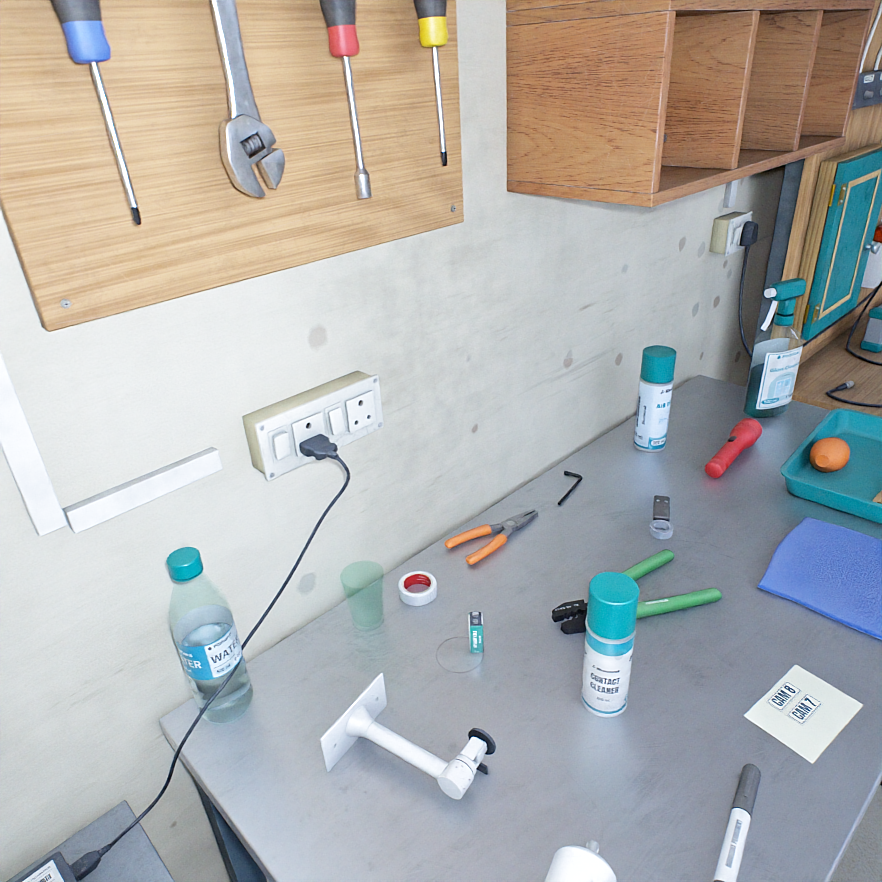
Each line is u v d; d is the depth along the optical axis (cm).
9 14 48.8
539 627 87.4
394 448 93.4
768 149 103.0
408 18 71.5
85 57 48.7
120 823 75.9
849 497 101.8
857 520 103.1
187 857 90.7
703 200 131.4
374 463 91.6
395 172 76.7
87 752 74.8
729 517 105.4
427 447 98.1
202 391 70.7
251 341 72.8
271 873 62.6
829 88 111.0
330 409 78.3
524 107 85.6
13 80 50.2
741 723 73.6
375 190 75.5
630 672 80.4
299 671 83.2
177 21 56.5
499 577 96.2
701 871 60.7
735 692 77.1
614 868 61.3
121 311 60.7
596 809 66.1
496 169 90.0
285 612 88.9
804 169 131.4
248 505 79.4
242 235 66.4
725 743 71.6
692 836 63.4
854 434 124.4
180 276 63.4
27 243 54.1
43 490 61.4
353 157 72.3
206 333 68.9
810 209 136.2
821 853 61.4
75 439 63.3
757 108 102.0
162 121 58.1
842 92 109.9
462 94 82.1
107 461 66.0
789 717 73.8
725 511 106.8
